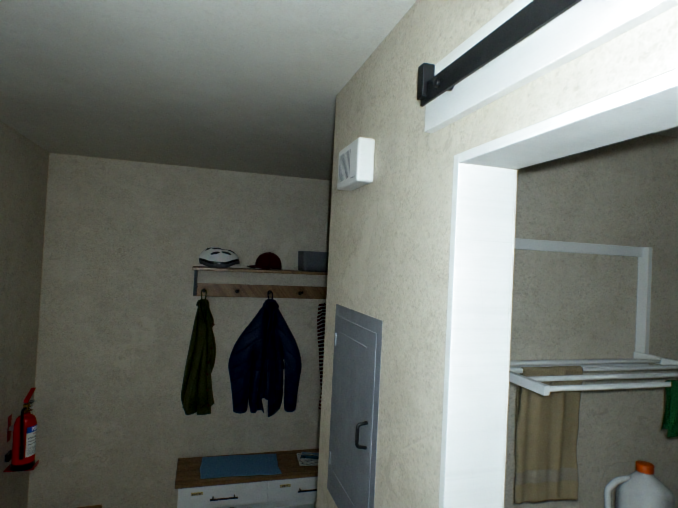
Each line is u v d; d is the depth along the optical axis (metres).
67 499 2.903
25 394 2.706
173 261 3.090
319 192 3.378
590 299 1.807
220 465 2.985
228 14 1.126
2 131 2.217
